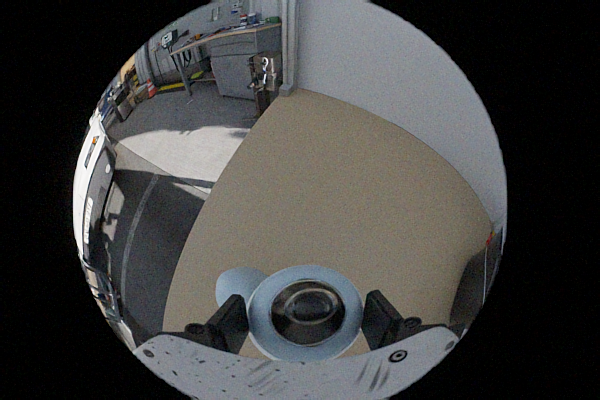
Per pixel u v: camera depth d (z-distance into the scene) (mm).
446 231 305
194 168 1242
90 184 525
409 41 116
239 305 89
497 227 208
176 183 1201
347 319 79
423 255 290
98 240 948
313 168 350
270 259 293
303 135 378
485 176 237
